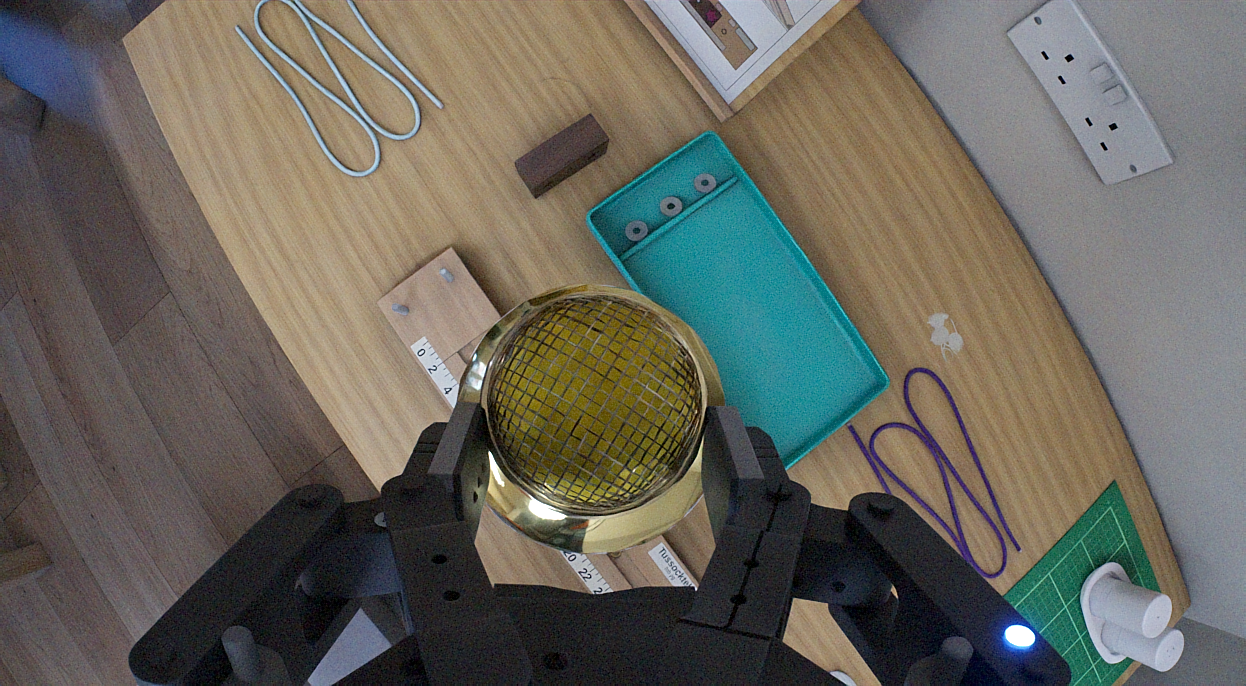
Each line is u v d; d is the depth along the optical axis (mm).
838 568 131
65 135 1280
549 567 597
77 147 1283
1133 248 517
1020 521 635
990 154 628
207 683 86
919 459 628
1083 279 606
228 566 106
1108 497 644
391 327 593
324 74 596
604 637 100
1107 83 430
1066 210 574
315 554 118
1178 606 654
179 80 583
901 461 626
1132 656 575
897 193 636
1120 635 598
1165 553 653
